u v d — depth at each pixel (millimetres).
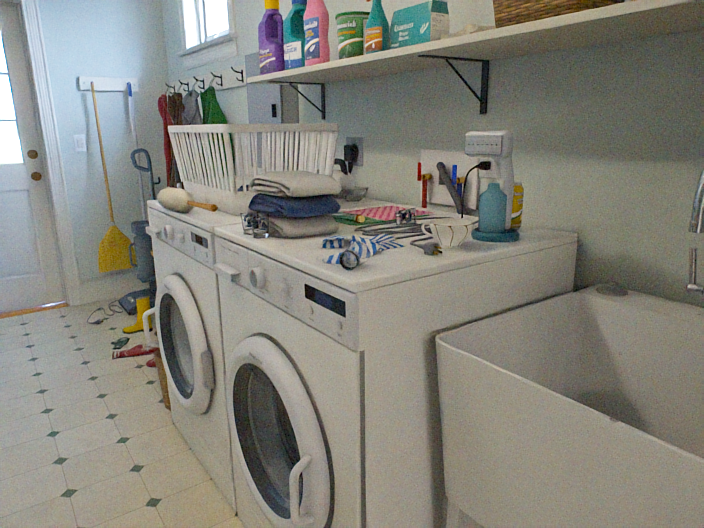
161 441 2153
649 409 1128
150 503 1798
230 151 1549
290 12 1907
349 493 1059
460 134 1655
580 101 1315
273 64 2036
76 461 2033
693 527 641
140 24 3739
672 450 642
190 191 1955
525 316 1140
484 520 962
